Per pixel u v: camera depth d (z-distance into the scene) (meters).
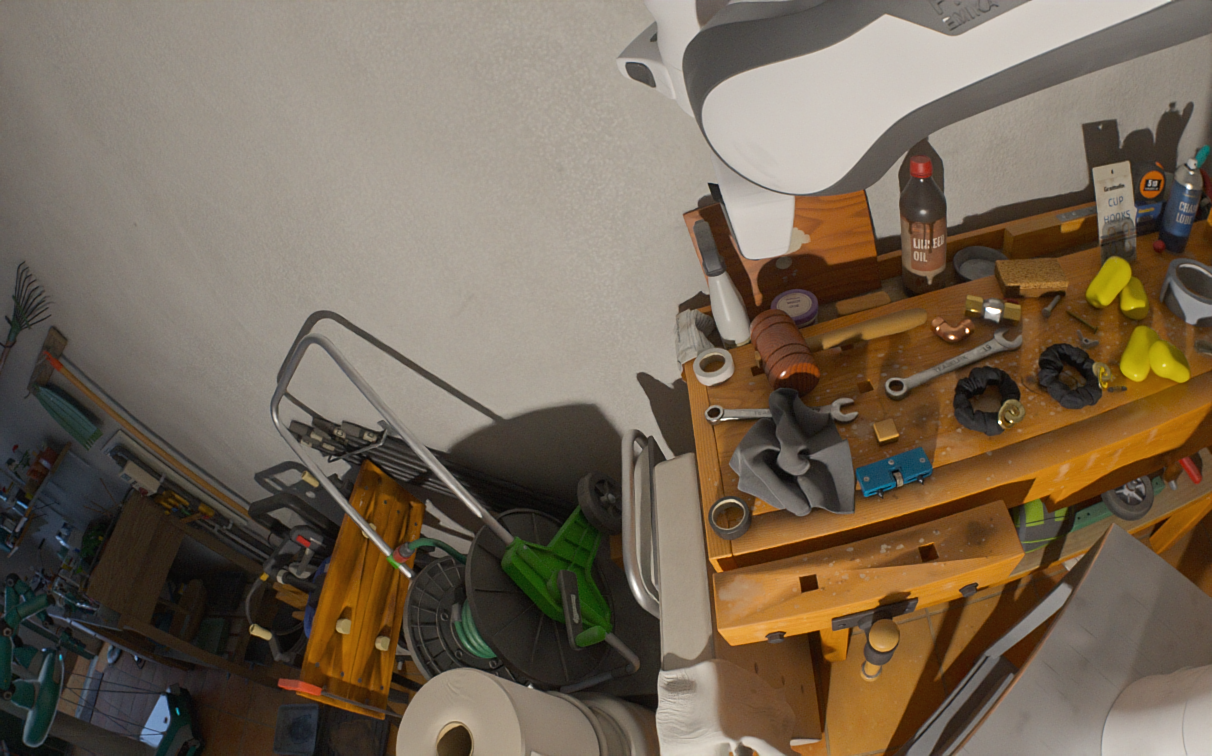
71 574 1.890
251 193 0.698
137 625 1.320
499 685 0.602
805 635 1.143
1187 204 0.373
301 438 1.207
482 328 0.945
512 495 1.298
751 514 0.582
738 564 0.585
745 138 0.174
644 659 1.099
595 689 1.098
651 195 0.731
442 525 1.586
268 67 0.536
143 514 1.474
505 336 0.961
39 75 0.408
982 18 0.081
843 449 0.529
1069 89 0.473
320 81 0.568
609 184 0.720
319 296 0.881
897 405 0.574
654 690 1.040
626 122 0.642
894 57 0.111
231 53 0.506
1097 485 0.467
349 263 0.824
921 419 0.546
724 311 0.724
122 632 1.876
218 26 0.468
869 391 0.607
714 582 0.550
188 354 0.992
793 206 0.310
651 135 0.656
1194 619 0.270
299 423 1.184
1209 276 0.358
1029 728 0.331
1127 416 0.395
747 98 0.157
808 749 1.004
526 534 1.016
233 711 1.880
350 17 0.500
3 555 2.401
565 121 0.643
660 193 0.728
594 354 0.995
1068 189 0.605
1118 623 0.331
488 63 0.572
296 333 0.950
